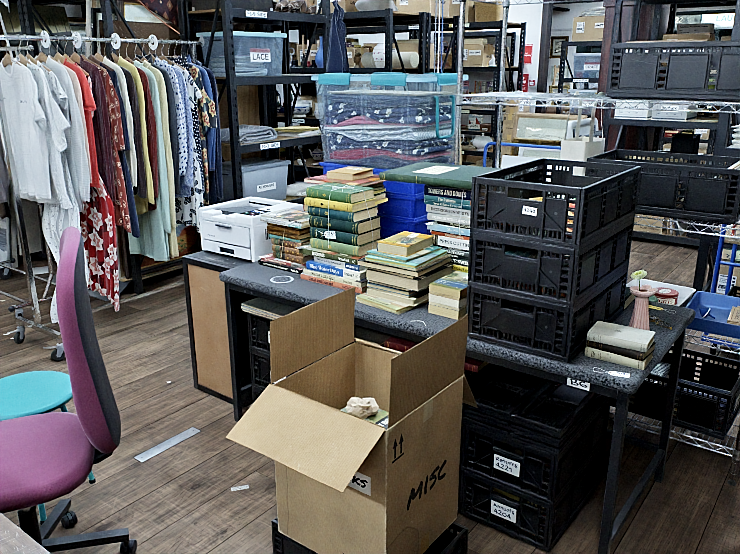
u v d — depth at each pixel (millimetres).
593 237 2012
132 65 3931
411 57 6410
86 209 4044
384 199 3185
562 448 2219
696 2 6142
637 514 2523
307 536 2055
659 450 2660
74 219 3788
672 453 2916
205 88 4337
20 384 2571
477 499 2462
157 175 4137
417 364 1780
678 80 2475
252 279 2868
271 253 3129
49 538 2407
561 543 2372
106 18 4371
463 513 2508
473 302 2195
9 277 5322
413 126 3202
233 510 2555
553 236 1975
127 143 3893
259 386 3073
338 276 2757
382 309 2511
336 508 1936
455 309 2405
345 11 6323
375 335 2672
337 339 2205
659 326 2340
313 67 6752
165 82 4102
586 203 1921
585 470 2523
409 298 2486
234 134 4703
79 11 6875
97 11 4418
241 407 3176
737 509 2549
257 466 2834
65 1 5874
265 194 5151
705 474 2767
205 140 4439
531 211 1986
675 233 6234
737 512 2532
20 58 3590
